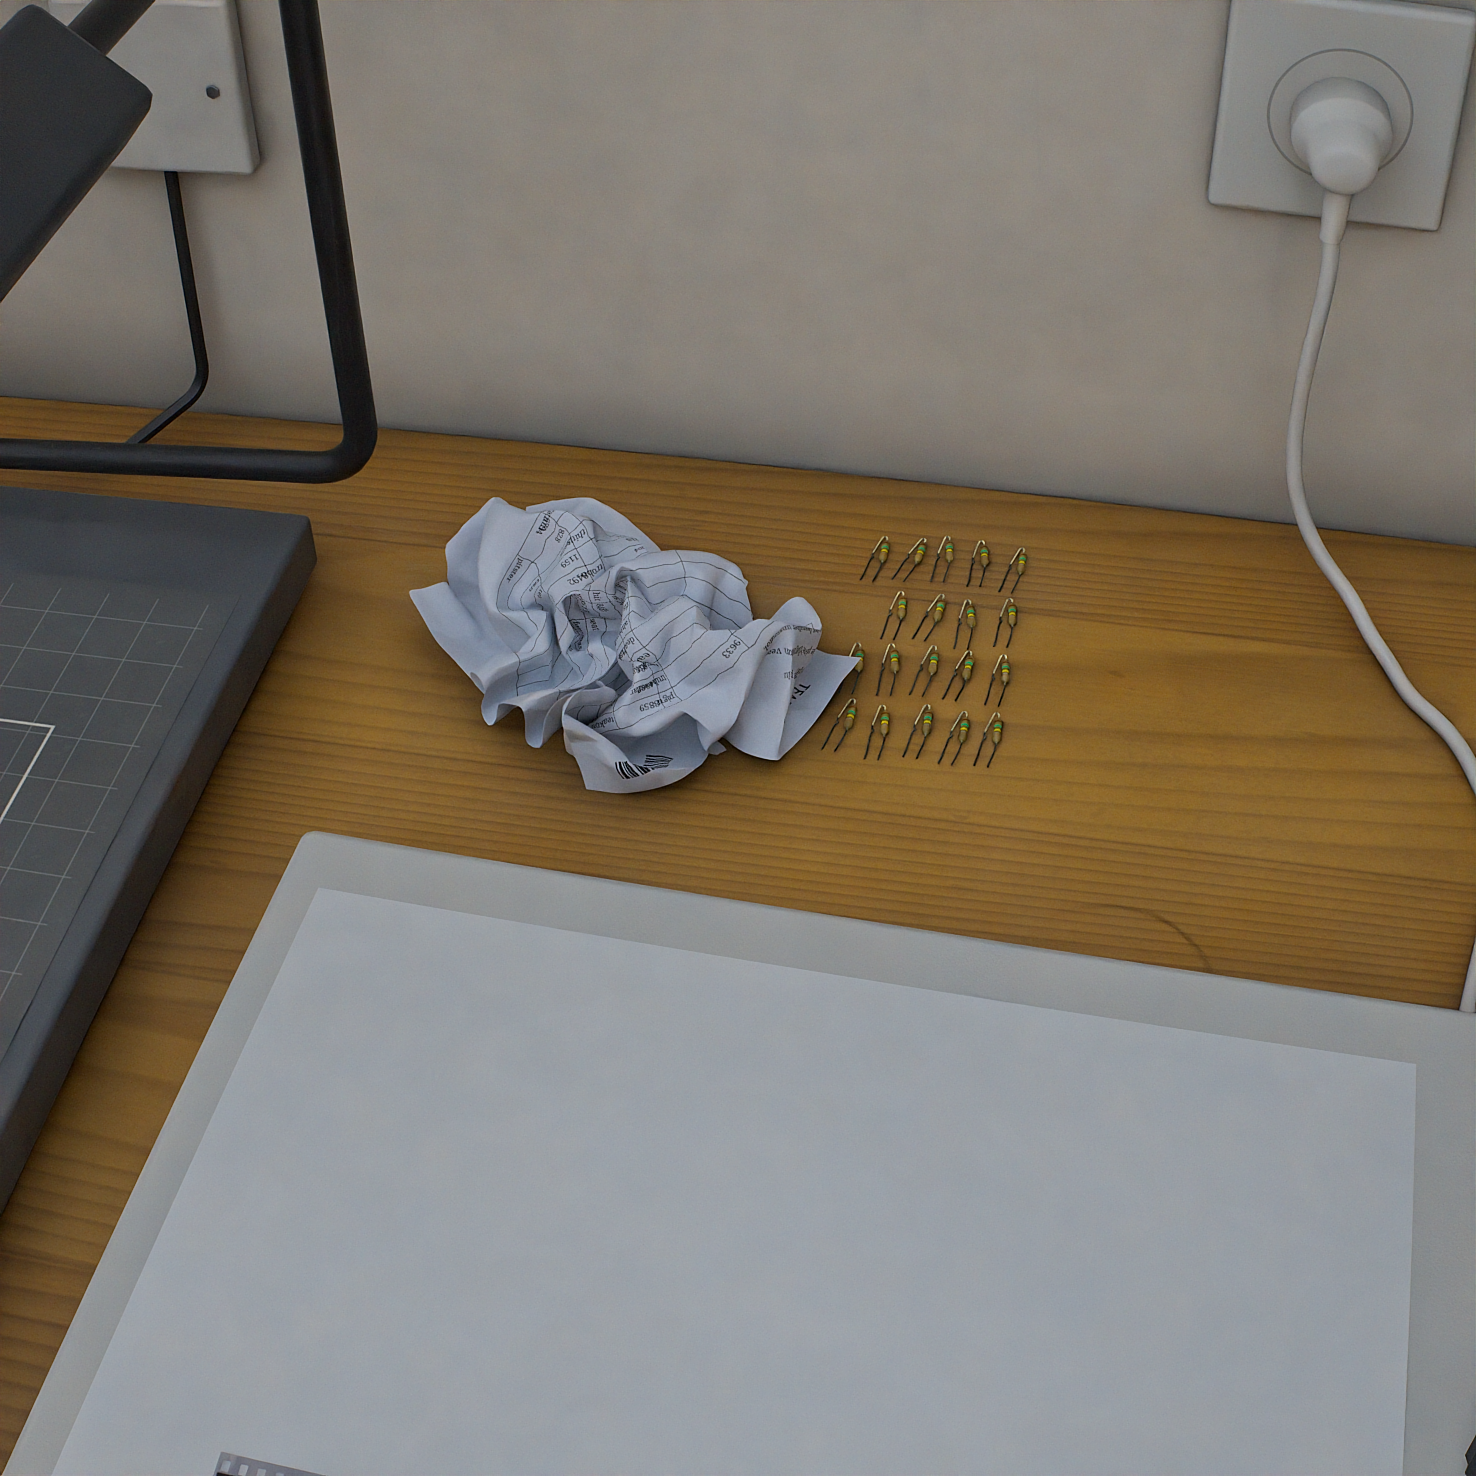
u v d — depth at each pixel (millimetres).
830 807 727
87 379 903
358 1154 577
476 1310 542
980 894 698
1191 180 746
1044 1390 523
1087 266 779
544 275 826
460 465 866
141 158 803
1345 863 705
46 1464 508
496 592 758
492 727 757
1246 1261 549
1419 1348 528
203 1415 519
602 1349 534
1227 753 743
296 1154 577
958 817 723
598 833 720
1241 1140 576
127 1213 564
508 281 830
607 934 633
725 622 753
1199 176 744
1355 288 762
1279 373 794
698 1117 585
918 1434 515
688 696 730
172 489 859
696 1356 532
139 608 759
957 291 797
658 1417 520
